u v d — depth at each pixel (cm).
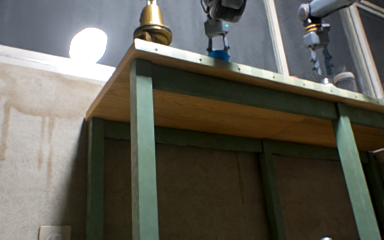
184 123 123.1
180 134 126.7
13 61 112.1
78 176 108.1
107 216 107.9
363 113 122.0
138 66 81.0
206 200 127.4
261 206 138.8
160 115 114.8
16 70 110.7
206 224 123.8
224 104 110.6
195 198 125.5
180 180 125.1
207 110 114.0
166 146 127.5
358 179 105.6
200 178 129.6
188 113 115.0
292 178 152.9
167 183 122.2
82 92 119.0
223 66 90.3
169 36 92.0
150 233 67.9
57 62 120.3
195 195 125.9
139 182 70.6
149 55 81.4
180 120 120.2
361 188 104.7
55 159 106.6
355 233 159.7
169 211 118.7
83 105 117.5
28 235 95.7
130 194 114.1
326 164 167.4
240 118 122.8
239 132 136.5
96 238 98.6
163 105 107.7
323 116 110.5
